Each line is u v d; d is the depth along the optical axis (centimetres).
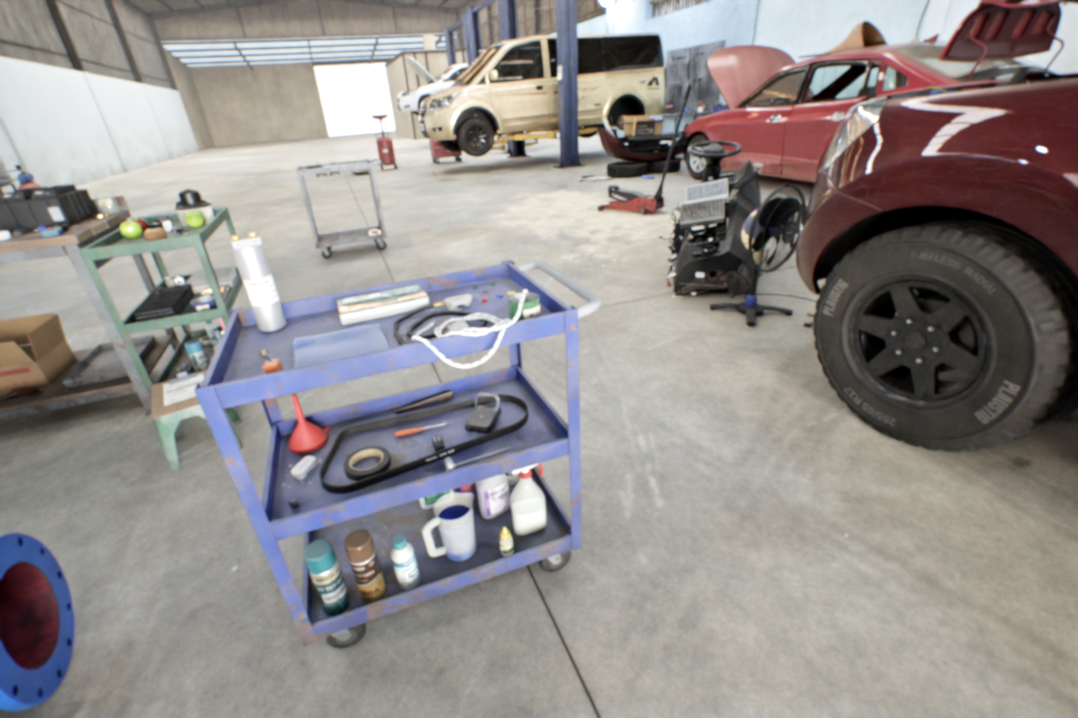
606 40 1068.3
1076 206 124.6
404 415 135.5
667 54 1244.7
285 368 98.0
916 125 157.5
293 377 88.8
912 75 446.3
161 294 236.5
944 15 702.8
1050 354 135.8
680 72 1215.1
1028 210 133.6
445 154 1182.4
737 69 675.1
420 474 116.4
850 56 499.7
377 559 119.8
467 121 917.2
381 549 138.4
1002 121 137.9
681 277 315.6
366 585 119.1
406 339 106.5
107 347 264.2
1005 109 137.7
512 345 150.2
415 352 95.2
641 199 544.1
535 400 141.0
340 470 119.6
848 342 191.6
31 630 125.4
